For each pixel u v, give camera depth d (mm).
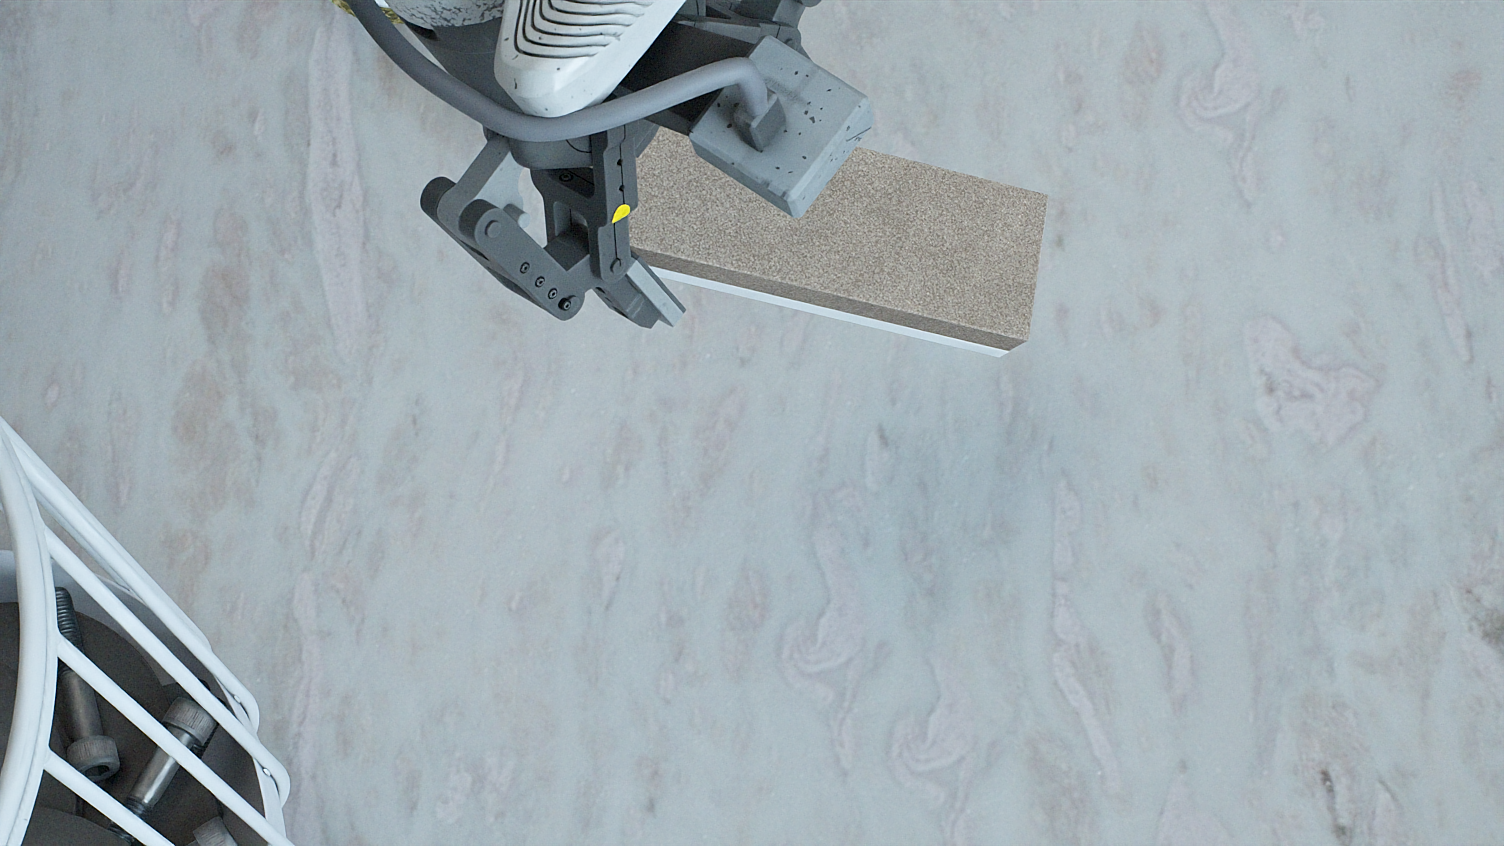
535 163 853
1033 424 1038
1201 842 966
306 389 1110
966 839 984
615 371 1083
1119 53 1089
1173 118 1073
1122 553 1011
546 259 871
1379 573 988
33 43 1204
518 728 1036
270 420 1108
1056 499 1025
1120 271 1054
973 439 1041
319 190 1144
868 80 1108
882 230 948
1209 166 1062
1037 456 1033
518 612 1054
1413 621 979
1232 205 1054
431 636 1058
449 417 1091
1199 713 983
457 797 1031
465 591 1062
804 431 1057
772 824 1001
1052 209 1070
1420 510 994
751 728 1016
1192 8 1089
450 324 1107
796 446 1055
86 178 1171
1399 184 1043
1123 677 994
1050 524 1021
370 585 1071
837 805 999
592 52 754
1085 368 1042
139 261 1150
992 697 1001
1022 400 1042
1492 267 1022
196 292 1138
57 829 983
